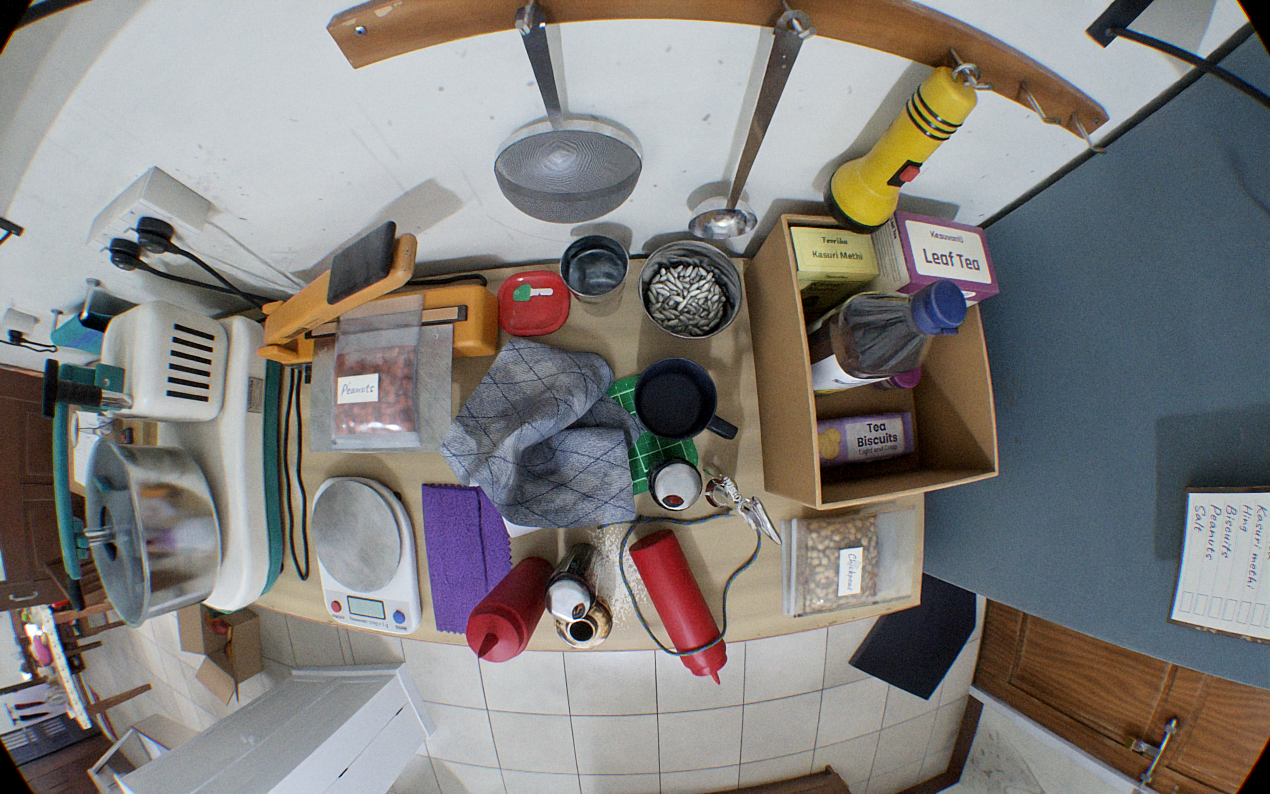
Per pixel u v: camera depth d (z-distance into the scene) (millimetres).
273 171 249
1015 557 341
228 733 588
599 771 1139
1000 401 386
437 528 464
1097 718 492
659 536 441
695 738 1161
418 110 236
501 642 289
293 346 425
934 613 1178
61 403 146
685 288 486
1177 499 137
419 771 1113
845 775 1127
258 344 426
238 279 418
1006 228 341
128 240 195
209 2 76
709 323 486
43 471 432
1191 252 111
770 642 1207
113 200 163
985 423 353
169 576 250
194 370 330
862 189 281
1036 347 323
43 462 437
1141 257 168
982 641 1204
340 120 222
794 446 380
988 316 397
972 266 316
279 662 1151
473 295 434
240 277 414
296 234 358
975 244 319
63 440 154
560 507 419
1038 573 300
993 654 1103
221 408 384
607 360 496
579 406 432
